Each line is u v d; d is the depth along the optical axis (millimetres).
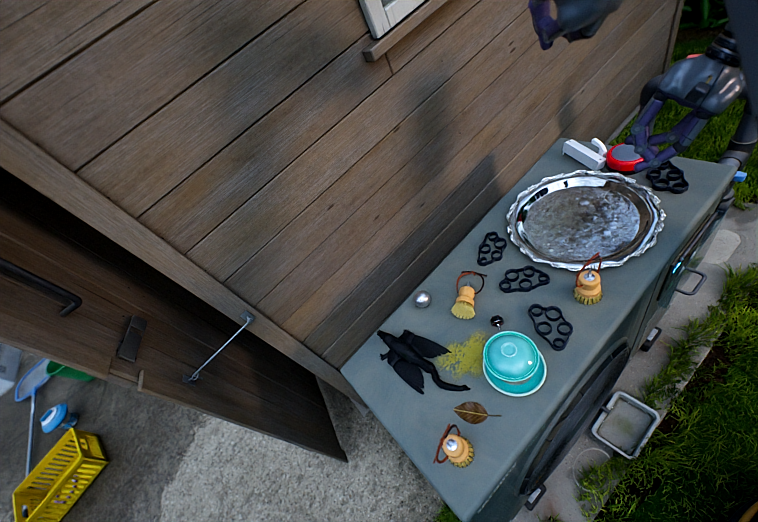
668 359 1161
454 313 787
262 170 768
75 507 1843
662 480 995
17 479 2177
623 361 888
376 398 758
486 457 606
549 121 1414
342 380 1277
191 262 747
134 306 847
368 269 1123
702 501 947
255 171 759
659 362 1166
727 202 1158
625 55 1565
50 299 651
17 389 2769
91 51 526
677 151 613
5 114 500
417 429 683
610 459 1061
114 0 519
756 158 1434
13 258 635
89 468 1871
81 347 631
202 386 884
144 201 654
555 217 853
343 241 1003
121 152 601
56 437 2272
